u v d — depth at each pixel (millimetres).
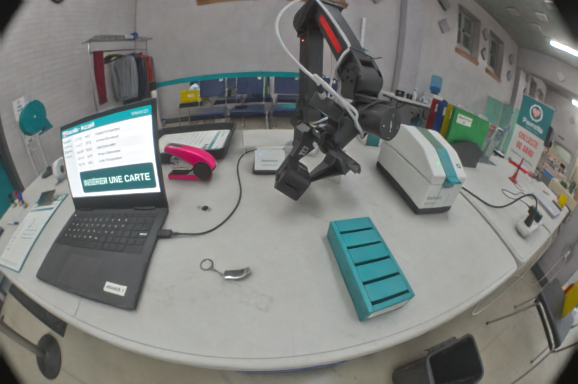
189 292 236
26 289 118
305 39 412
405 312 218
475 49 2669
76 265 206
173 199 396
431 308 215
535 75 1890
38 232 232
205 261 282
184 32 2424
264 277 269
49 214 290
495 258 269
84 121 257
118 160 304
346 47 310
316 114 520
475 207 430
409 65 2896
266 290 252
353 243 280
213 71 2972
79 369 335
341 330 207
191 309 216
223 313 219
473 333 632
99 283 198
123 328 167
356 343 191
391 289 215
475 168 663
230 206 389
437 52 2823
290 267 285
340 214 385
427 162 340
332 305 236
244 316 219
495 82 3031
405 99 2742
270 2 2319
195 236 320
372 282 237
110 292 193
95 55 1225
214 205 388
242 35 2651
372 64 316
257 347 187
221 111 2142
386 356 668
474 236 328
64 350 362
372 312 198
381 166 525
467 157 624
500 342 496
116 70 1870
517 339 435
